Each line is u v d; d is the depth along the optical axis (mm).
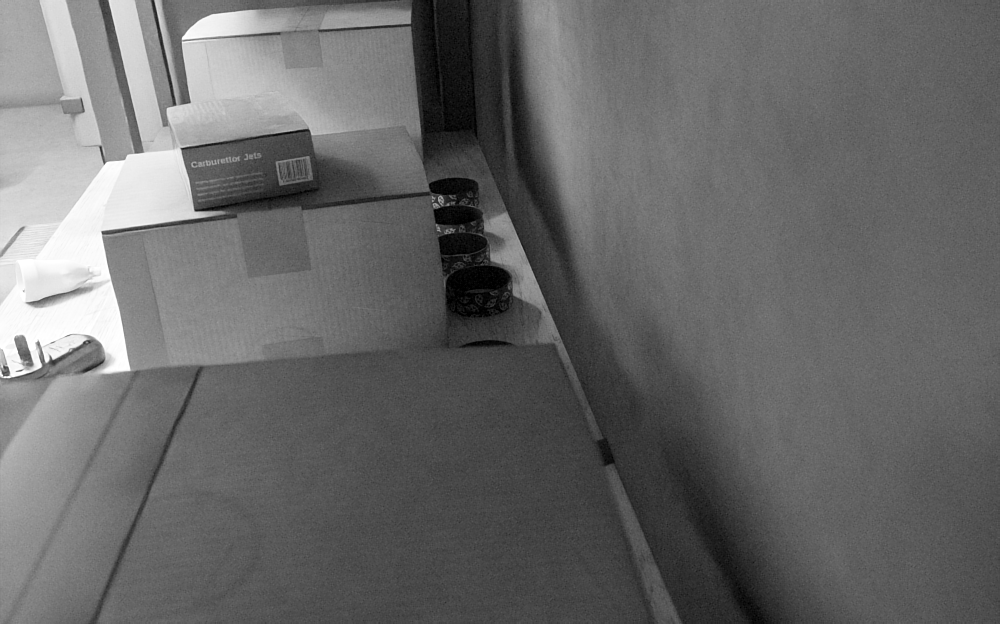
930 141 362
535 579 230
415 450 280
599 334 1008
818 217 462
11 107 2801
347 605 225
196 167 725
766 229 528
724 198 588
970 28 331
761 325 551
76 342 853
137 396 316
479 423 291
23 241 1833
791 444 527
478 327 886
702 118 612
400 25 1242
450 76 1433
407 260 775
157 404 311
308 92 1270
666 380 766
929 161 364
